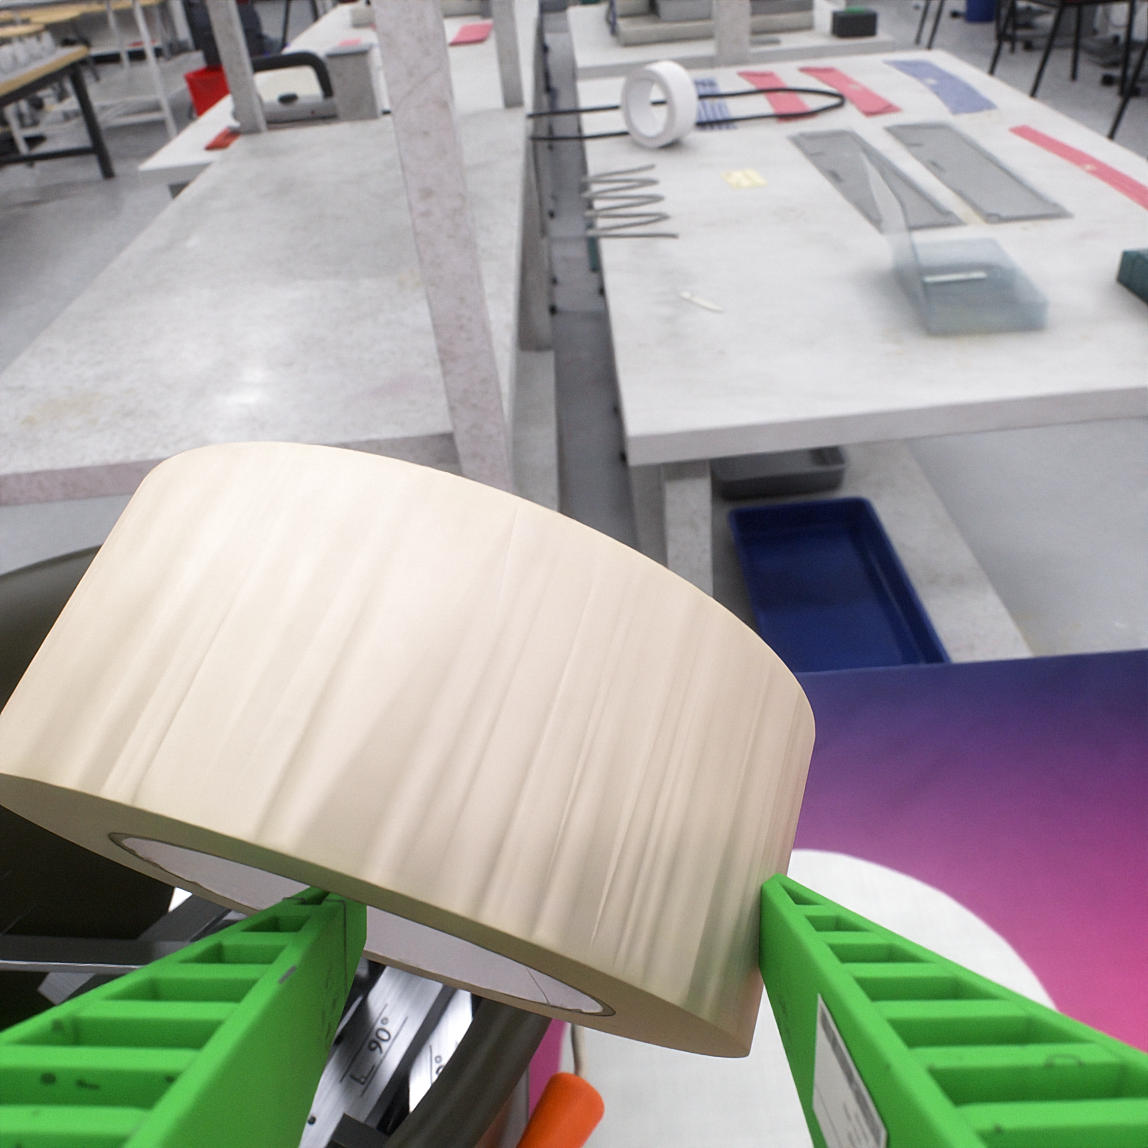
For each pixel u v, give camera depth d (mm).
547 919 105
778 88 1668
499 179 1085
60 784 107
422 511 118
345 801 102
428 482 120
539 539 119
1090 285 934
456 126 506
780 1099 443
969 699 630
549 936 104
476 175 1105
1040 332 860
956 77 1671
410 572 114
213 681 109
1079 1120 71
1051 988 474
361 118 1466
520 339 1855
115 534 137
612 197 1264
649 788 116
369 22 2896
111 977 371
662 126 1474
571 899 107
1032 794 567
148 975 96
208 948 105
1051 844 539
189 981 97
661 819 116
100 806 112
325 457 123
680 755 120
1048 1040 89
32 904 428
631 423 787
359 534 117
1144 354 813
